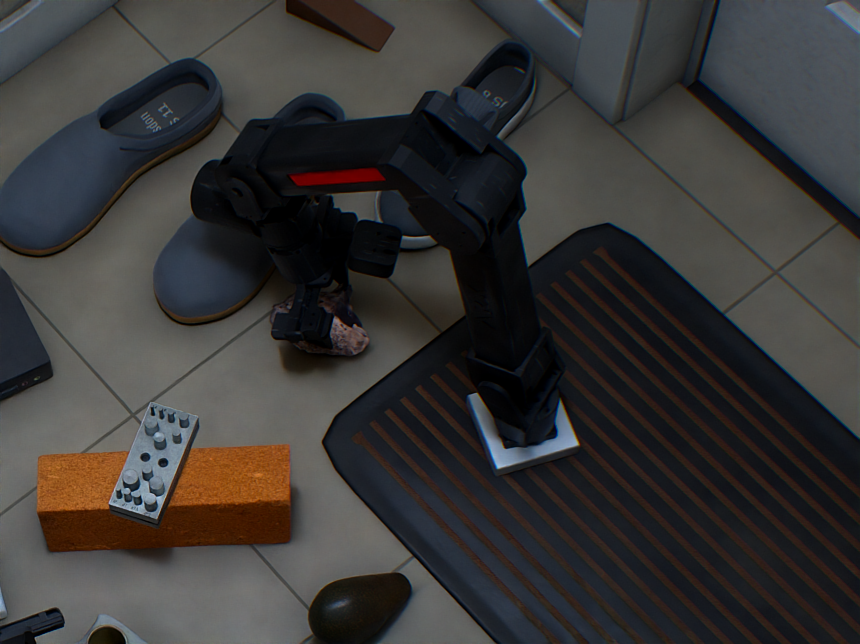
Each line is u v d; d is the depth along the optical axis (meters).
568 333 2.262
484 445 2.209
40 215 2.343
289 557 2.197
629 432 2.207
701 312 2.256
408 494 2.207
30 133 2.448
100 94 2.459
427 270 2.316
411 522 2.195
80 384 2.307
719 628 2.110
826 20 2.115
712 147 2.339
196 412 2.277
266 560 2.198
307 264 2.166
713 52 2.313
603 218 2.318
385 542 2.192
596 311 2.269
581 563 2.154
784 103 2.261
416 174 1.862
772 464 2.175
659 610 2.125
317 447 2.244
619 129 2.362
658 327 2.253
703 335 2.243
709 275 2.275
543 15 2.347
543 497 2.188
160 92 2.424
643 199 2.322
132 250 2.368
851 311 2.239
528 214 2.330
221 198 2.144
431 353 2.272
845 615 2.101
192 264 2.289
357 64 2.436
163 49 2.475
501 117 2.318
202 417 2.274
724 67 2.313
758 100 2.298
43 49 2.482
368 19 2.448
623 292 2.274
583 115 2.374
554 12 2.329
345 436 2.243
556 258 2.302
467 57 2.423
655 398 2.220
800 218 2.291
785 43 2.195
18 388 2.303
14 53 2.451
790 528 2.145
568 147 2.359
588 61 2.320
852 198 2.265
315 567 2.189
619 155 2.348
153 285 2.330
